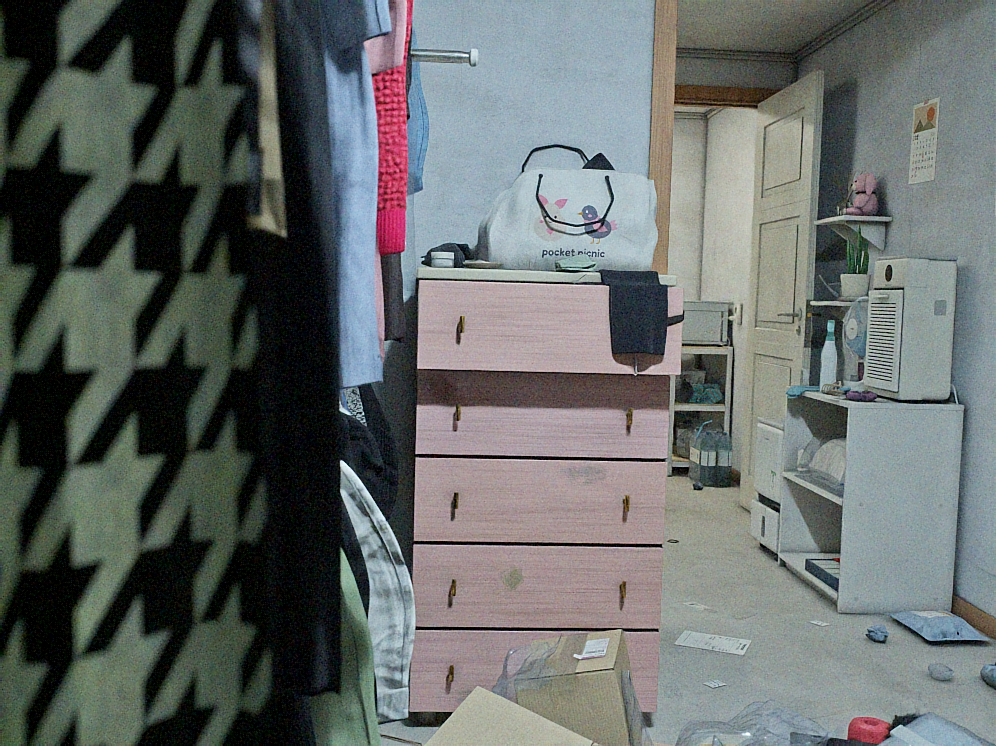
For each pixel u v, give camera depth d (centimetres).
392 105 133.3
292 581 66.6
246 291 32.1
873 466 355.2
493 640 249.7
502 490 247.2
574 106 285.9
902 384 355.5
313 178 64.1
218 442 33.7
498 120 284.9
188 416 33.2
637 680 252.7
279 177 52.3
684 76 528.3
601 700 214.9
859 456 354.6
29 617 29.6
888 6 425.9
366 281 106.2
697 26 482.4
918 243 395.0
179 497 33.2
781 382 485.7
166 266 32.4
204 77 31.5
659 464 249.2
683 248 707.9
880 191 429.5
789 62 531.2
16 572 29.6
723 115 664.8
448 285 233.5
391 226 135.3
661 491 249.7
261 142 51.3
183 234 32.5
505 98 284.6
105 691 31.2
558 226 254.7
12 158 28.8
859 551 357.1
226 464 33.8
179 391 32.9
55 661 30.0
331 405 65.7
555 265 254.3
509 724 161.7
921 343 354.8
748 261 605.4
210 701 34.6
